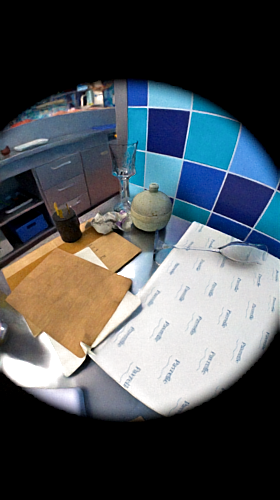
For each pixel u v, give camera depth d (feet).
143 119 1.122
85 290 0.869
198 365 0.551
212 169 1.047
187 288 0.788
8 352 0.658
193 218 1.409
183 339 0.624
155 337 0.637
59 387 0.573
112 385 0.585
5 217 3.967
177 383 0.514
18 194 4.775
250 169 0.880
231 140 0.849
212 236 1.051
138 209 1.079
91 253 1.062
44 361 0.645
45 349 0.682
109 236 1.185
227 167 0.972
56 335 0.711
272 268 0.845
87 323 0.743
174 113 0.958
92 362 0.649
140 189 1.604
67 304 0.814
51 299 0.834
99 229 1.139
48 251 1.095
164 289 0.788
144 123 1.140
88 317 0.766
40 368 0.623
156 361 0.573
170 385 0.511
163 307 0.725
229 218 1.182
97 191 5.916
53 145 3.735
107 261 1.018
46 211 4.896
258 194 0.935
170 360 0.572
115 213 1.275
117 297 0.820
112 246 1.111
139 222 1.132
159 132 1.117
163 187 1.415
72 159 4.446
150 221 1.086
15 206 4.238
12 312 0.806
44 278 0.929
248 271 0.841
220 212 1.205
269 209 0.936
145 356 0.588
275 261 0.880
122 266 0.996
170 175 1.296
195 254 0.943
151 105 1.010
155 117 1.057
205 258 0.919
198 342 0.611
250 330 0.620
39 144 3.541
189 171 1.169
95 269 0.963
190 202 1.331
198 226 1.128
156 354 0.591
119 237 1.174
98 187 5.855
